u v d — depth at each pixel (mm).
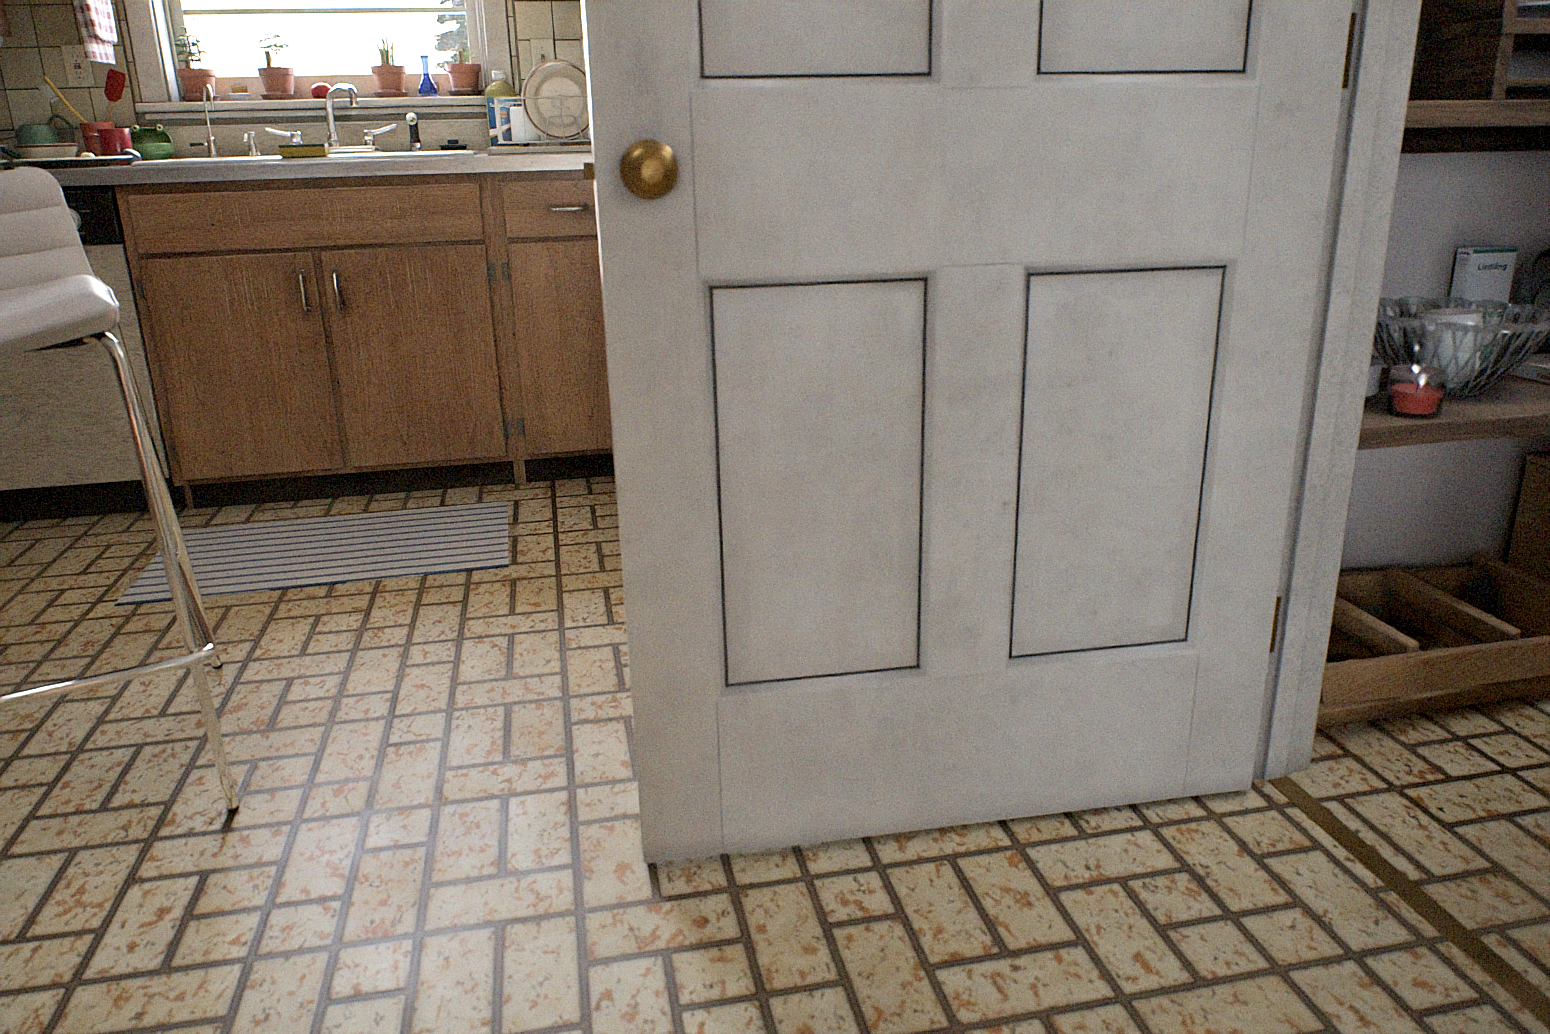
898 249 1337
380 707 2014
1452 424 1695
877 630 1496
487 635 2297
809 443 1398
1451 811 1640
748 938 1417
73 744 1908
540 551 2756
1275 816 1640
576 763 1822
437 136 3427
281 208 2860
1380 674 1779
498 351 3098
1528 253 2056
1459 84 1600
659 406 1348
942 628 1509
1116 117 1331
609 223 1271
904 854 1575
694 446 1371
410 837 1636
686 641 1451
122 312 2868
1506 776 1724
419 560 2703
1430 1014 1267
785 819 1562
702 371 1344
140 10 3168
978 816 1616
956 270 1357
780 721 1512
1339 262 1474
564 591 2511
